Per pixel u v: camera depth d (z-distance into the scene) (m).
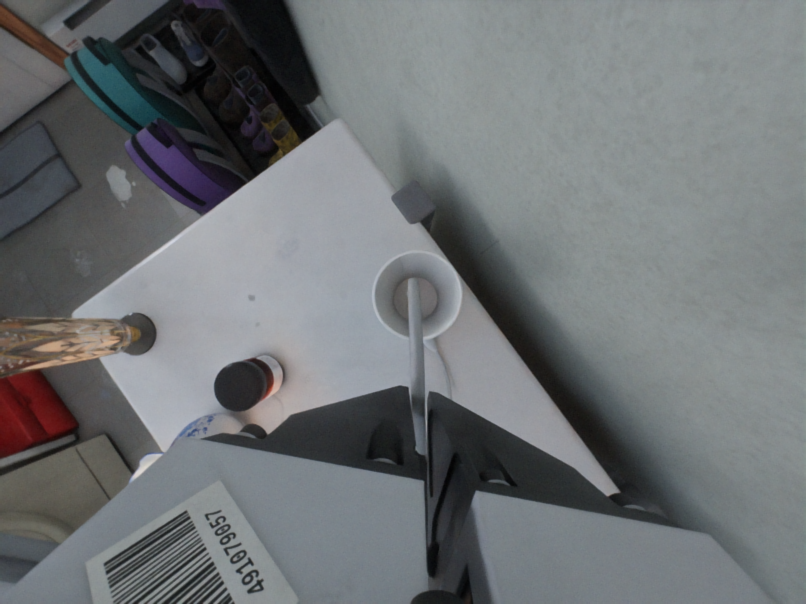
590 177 0.193
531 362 0.655
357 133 0.714
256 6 0.508
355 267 0.358
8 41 1.061
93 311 0.364
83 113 1.256
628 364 0.300
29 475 0.951
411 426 0.068
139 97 0.878
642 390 0.309
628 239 0.198
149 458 0.257
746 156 0.119
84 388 1.229
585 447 0.350
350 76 0.487
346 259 0.359
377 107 0.468
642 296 0.221
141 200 1.242
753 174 0.120
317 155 0.362
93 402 1.227
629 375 0.313
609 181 0.182
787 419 0.180
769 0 0.091
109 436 1.222
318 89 0.787
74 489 1.022
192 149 0.911
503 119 0.230
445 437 0.068
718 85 0.113
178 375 0.360
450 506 0.056
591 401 0.472
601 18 0.132
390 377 0.354
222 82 1.172
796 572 0.275
